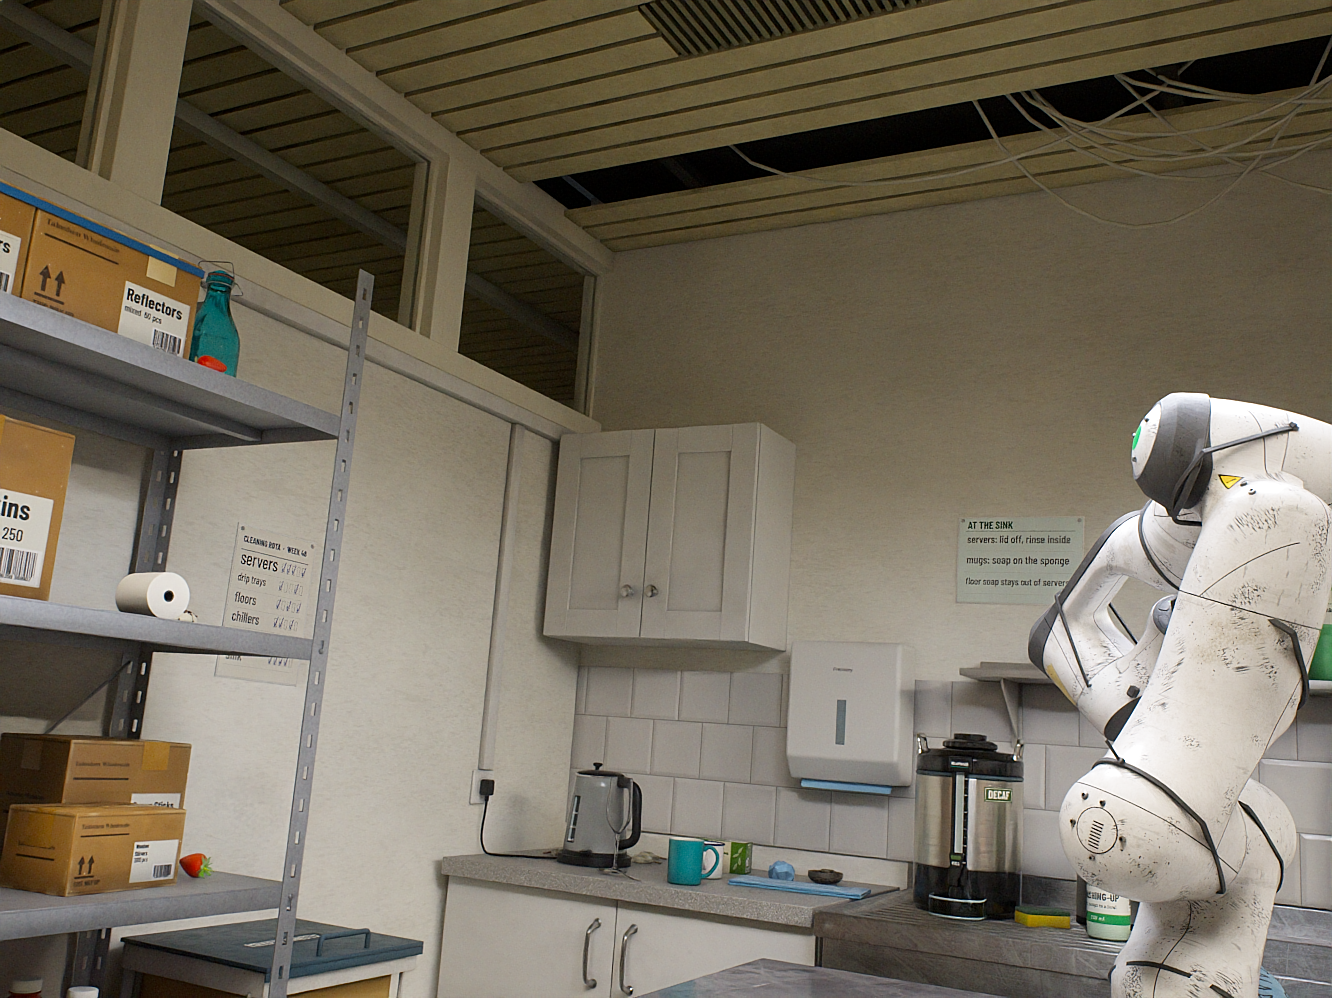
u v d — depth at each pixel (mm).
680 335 3584
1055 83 2644
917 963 2313
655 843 3295
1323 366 2755
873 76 2668
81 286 1691
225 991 2023
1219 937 990
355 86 2758
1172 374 2907
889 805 3010
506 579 3185
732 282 3536
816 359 3359
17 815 1692
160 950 2184
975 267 3194
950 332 3191
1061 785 2832
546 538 3390
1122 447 2927
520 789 3248
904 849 2972
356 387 2063
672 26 2538
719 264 3569
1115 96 2919
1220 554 987
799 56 2611
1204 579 994
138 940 2104
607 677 3459
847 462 3254
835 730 2978
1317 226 2821
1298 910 2554
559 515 3340
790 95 2770
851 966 2370
